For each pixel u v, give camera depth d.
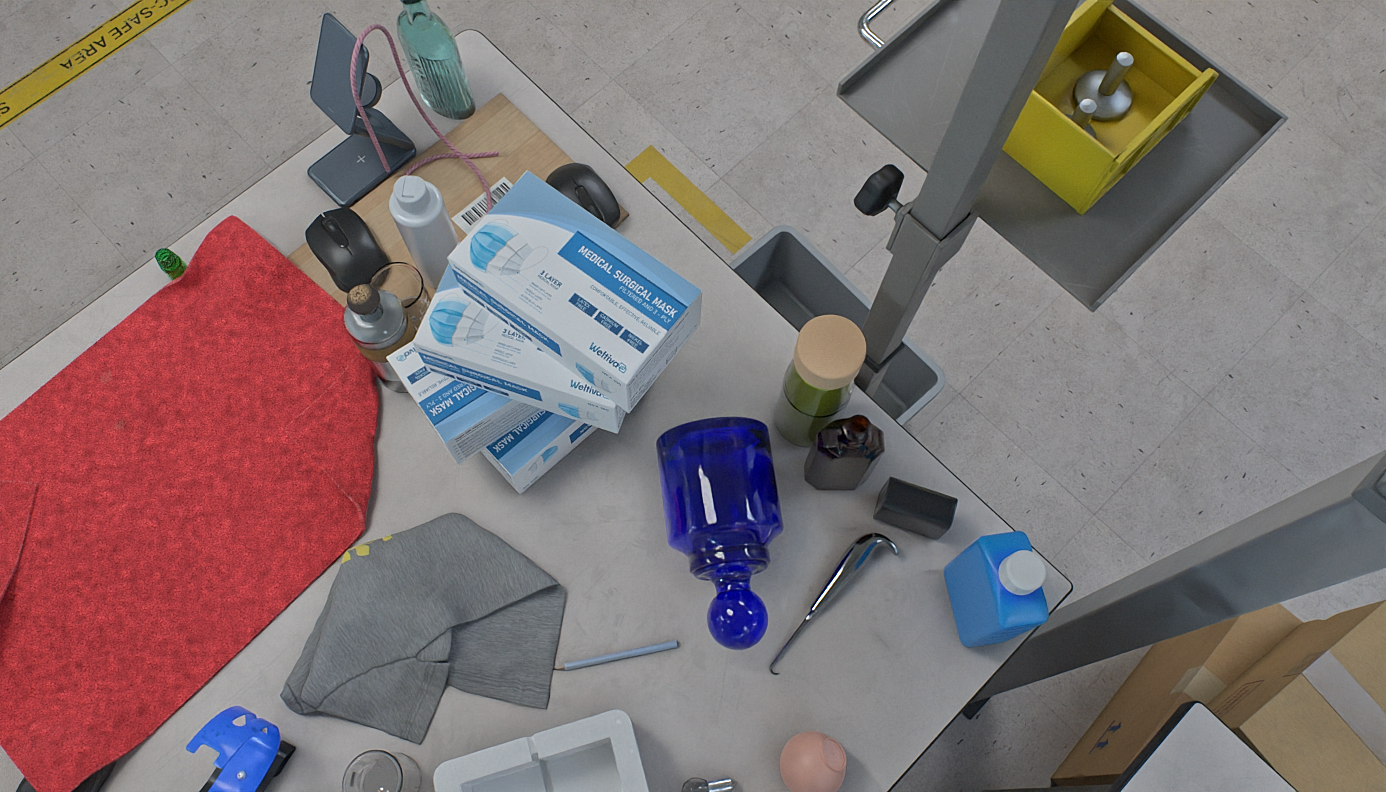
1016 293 2.107
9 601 1.070
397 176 1.236
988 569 0.962
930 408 2.025
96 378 1.148
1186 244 2.149
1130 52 0.914
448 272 0.975
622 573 1.095
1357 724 1.367
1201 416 2.031
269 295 1.170
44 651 1.055
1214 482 1.989
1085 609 1.259
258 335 1.167
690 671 1.064
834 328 0.975
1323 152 2.225
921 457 1.142
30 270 2.079
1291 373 2.063
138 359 1.156
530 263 0.903
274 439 1.130
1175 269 2.131
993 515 1.123
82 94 2.209
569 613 1.080
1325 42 2.314
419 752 1.035
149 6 2.282
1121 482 1.985
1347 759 1.353
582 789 1.012
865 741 1.047
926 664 1.072
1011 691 1.858
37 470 1.114
